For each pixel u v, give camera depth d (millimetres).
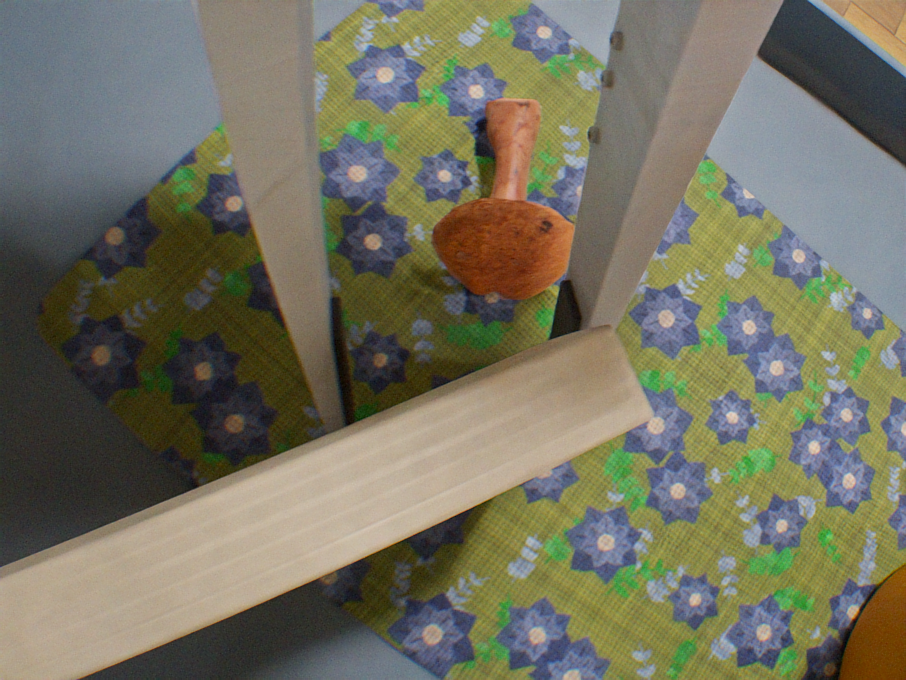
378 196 201
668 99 99
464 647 174
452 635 174
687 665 196
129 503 152
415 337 194
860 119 282
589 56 241
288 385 176
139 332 163
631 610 195
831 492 231
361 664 164
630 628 193
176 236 174
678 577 203
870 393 248
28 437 144
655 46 101
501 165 201
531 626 183
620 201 117
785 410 233
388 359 189
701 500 213
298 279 102
